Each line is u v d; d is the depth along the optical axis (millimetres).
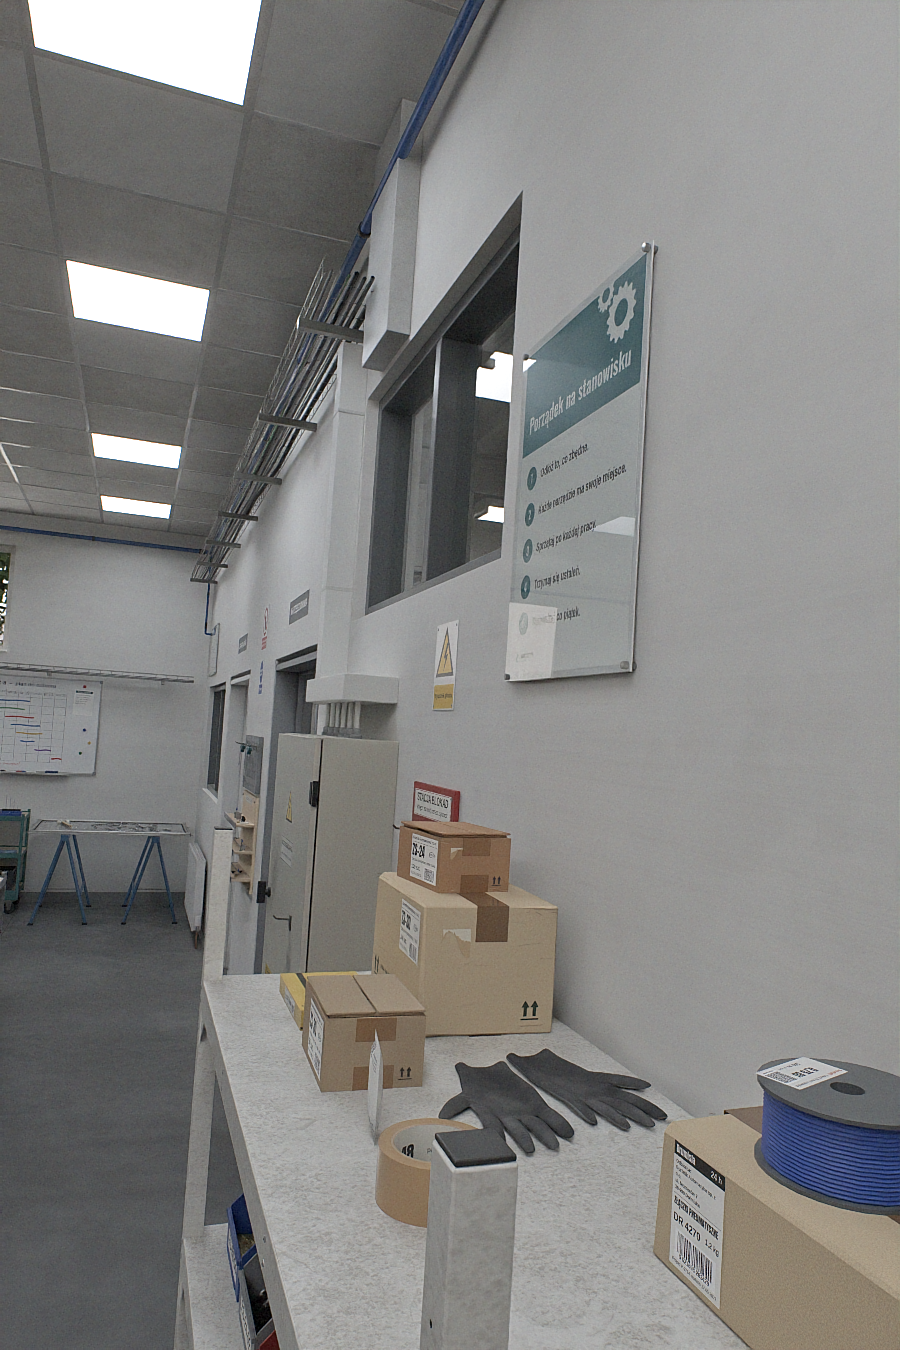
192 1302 1283
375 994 1136
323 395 3888
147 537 8903
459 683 1975
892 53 906
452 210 2295
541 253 1723
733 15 1176
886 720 848
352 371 3076
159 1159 3717
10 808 8428
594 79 1559
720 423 1134
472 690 1895
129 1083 4463
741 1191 660
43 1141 3810
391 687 2421
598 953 1319
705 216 1202
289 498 4607
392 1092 1058
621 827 1285
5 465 6864
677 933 1137
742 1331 648
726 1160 690
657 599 1241
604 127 1508
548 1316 665
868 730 868
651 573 1261
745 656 1052
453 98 2364
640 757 1252
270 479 4909
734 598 1080
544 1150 933
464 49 2304
